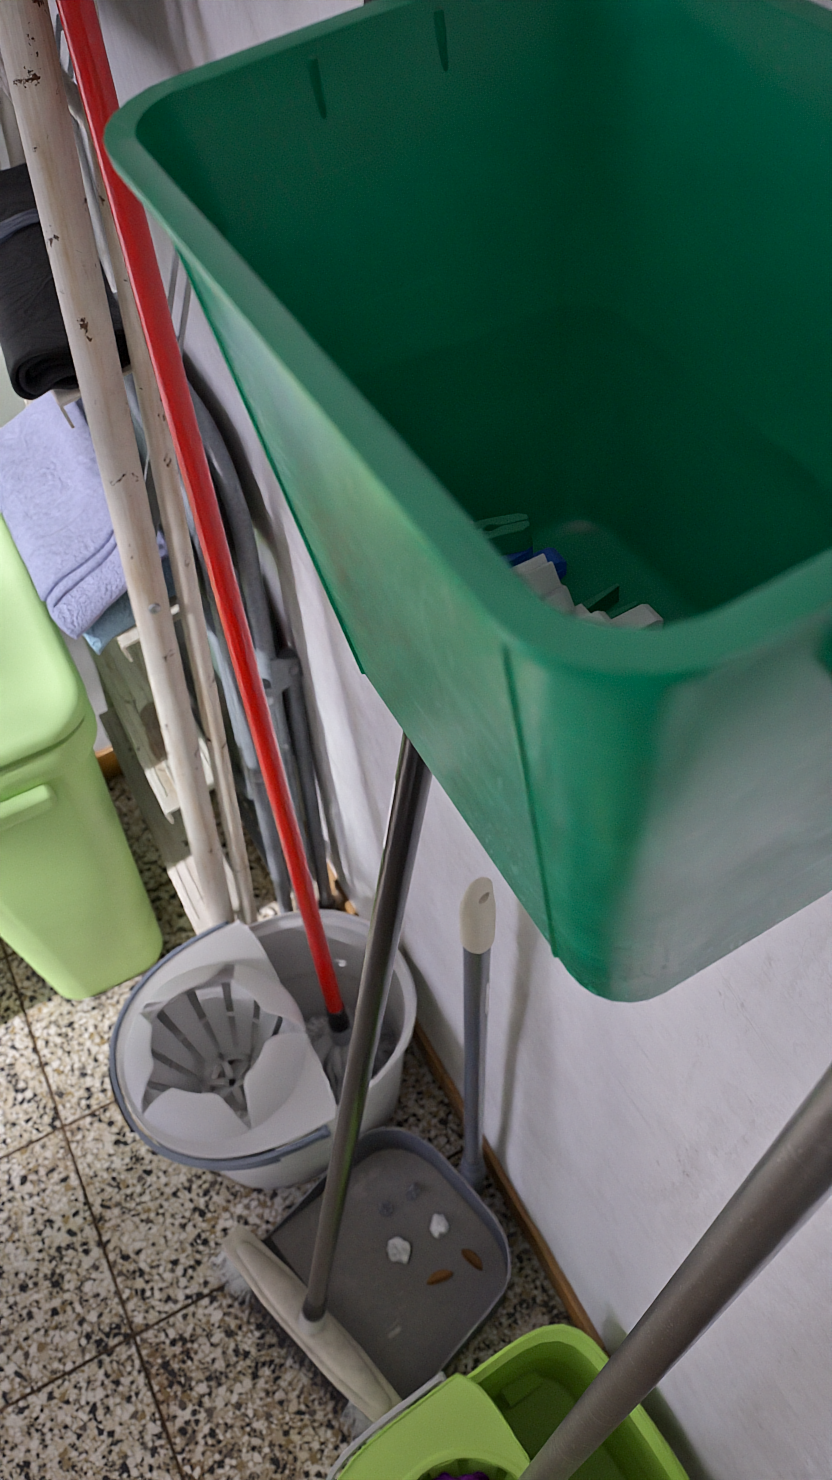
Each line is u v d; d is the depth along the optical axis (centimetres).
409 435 39.6
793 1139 30.9
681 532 41.1
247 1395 131.3
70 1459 127.7
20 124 68.1
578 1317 129.8
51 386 83.1
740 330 33.1
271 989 128.3
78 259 74.7
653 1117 74.7
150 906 159.2
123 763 159.2
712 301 33.7
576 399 41.9
